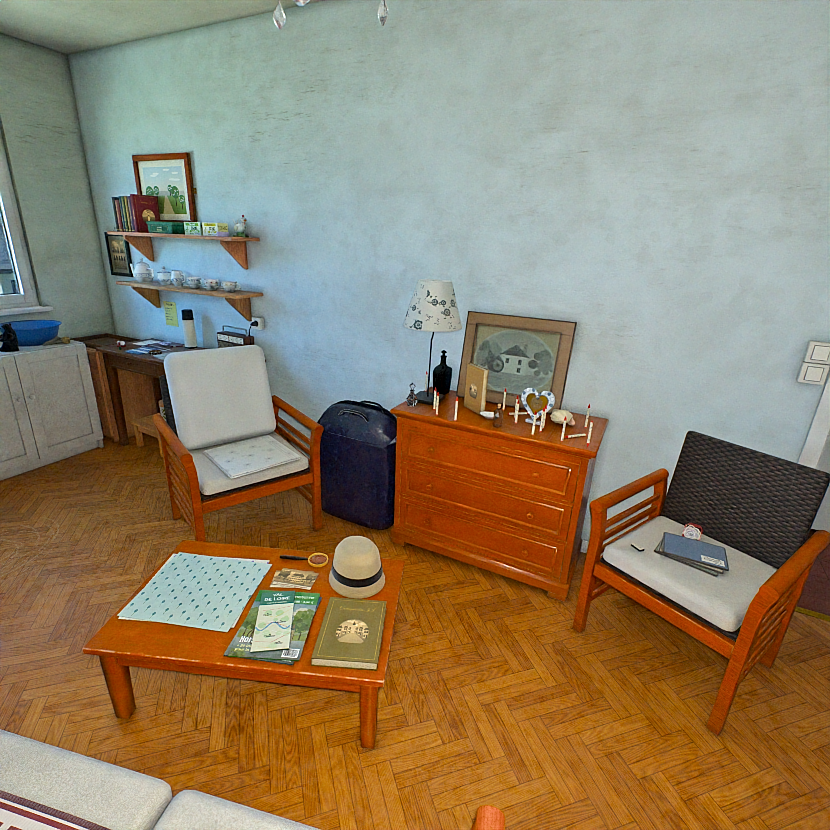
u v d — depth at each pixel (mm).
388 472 2463
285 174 2654
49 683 1650
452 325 2156
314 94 2440
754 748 1532
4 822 882
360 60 2283
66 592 2062
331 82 2380
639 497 2271
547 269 2167
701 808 1361
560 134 1991
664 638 1952
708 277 1898
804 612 2122
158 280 3163
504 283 2274
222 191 2891
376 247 2527
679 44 1737
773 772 1464
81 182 3370
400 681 1713
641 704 1665
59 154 3221
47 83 3089
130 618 1520
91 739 1476
